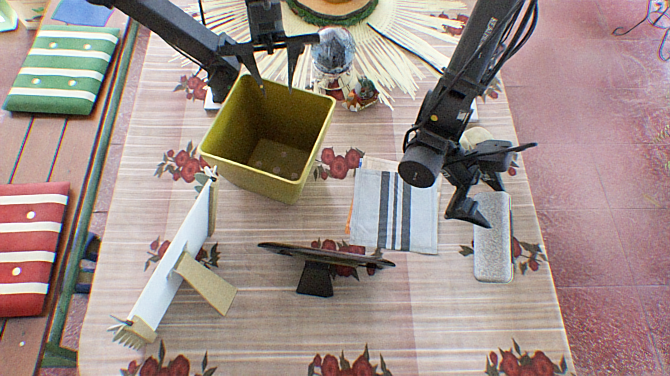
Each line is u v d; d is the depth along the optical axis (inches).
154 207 35.44
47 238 45.33
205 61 35.63
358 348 30.81
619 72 83.40
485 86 25.61
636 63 84.61
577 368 58.69
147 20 32.32
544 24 88.85
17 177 50.09
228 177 33.47
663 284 64.37
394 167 37.57
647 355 59.63
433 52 43.89
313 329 31.37
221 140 33.20
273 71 42.24
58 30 58.77
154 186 36.31
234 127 34.52
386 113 40.34
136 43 83.76
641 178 72.65
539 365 30.40
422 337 31.28
